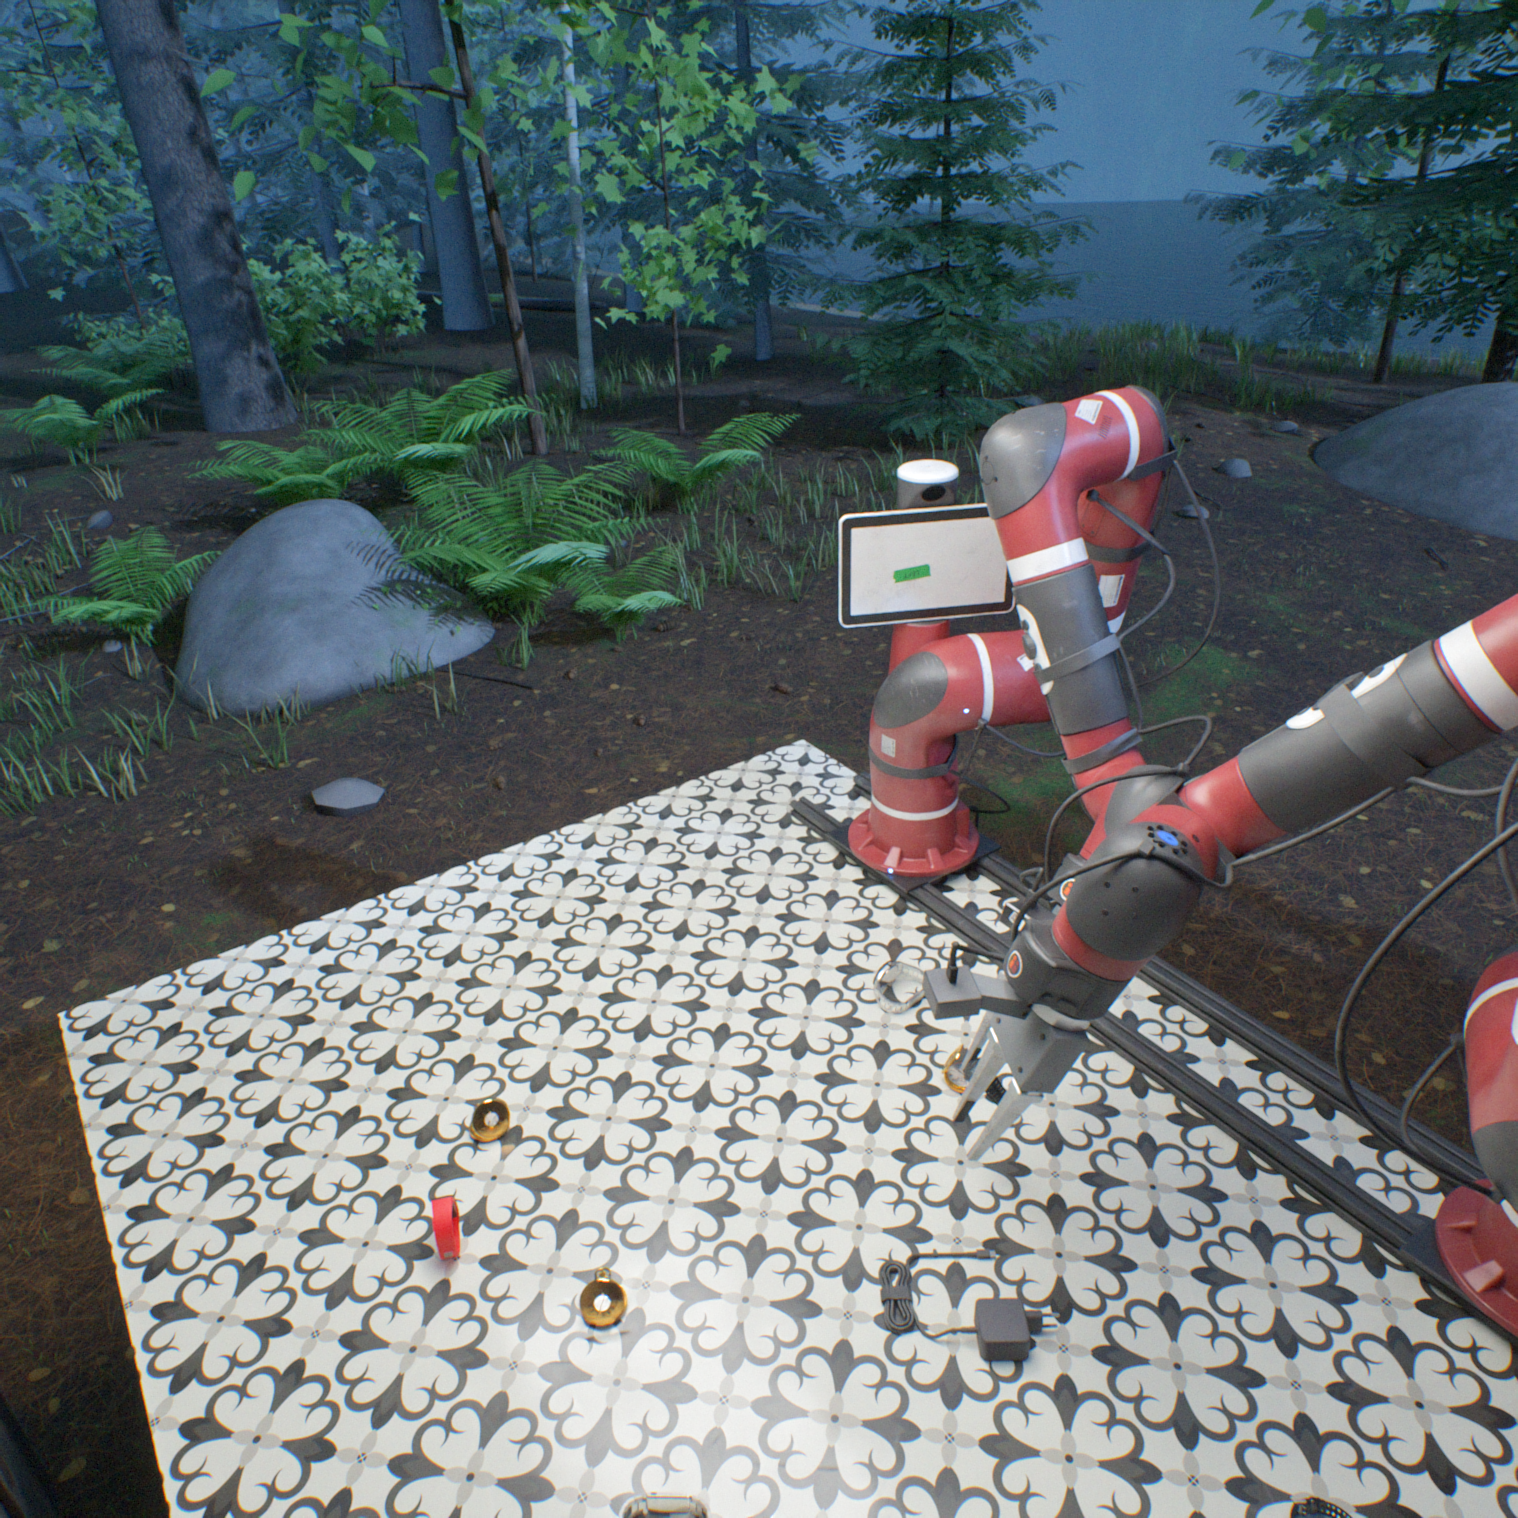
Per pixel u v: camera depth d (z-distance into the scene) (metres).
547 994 1.635
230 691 4.167
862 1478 1.053
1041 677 1.338
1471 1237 1.194
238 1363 1.172
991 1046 1.134
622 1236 1.283
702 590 4.907
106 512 6.154
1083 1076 1.466
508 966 1.691
